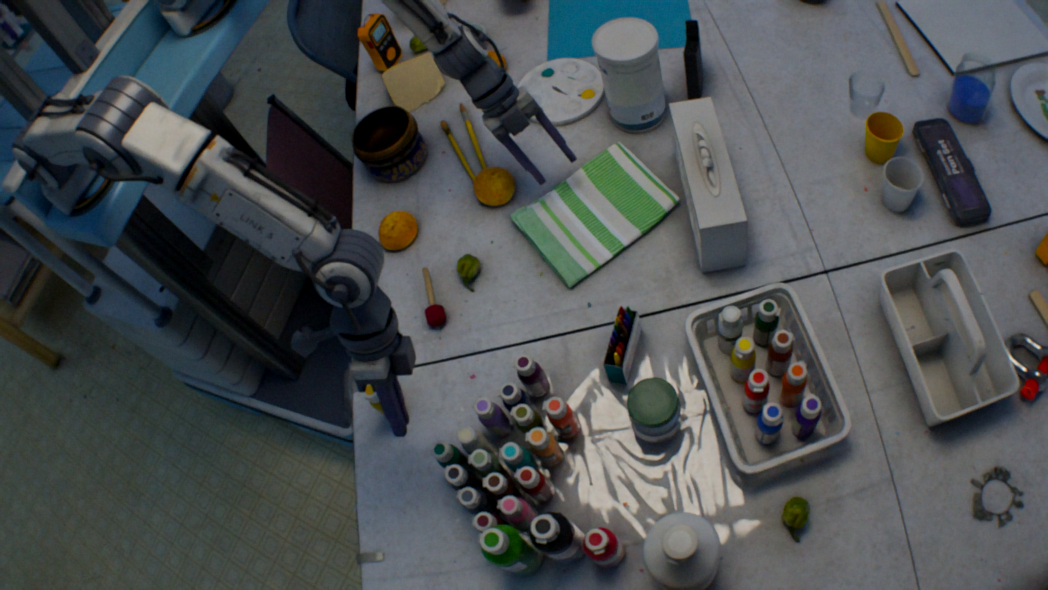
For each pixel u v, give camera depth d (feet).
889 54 3.894
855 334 3.135
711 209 3.191
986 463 2.645
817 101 3.847
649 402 2.958
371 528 3.268
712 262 3.415
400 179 4.282
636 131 4.023
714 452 3.054
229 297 5.334
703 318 3.218
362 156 4.119
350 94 5.783
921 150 3.484
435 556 3.130
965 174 3.278
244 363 5.607
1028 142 3.341
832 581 2.623
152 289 4.935
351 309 2.396
